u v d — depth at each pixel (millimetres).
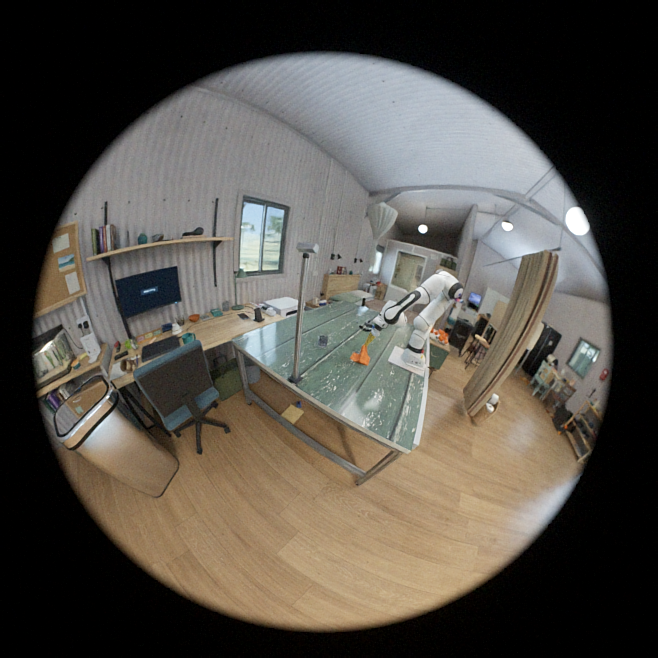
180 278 1113
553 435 874
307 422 1432
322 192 1917
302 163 1392
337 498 856
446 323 3629
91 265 380
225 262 1431
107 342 671
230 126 571
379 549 505
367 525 672
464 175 1292
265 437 1221
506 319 1191
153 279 812
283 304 1905
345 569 394
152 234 724
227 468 901
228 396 1472
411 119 629
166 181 559
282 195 1507
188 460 836
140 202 499
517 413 1514
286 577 323
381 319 992
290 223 1809
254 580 262
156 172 447
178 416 742
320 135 1114
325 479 983
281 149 1089
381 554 470
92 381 322
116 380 510
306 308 2705
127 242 574
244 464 970
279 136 950
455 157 994
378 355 1206
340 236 2753
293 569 379
